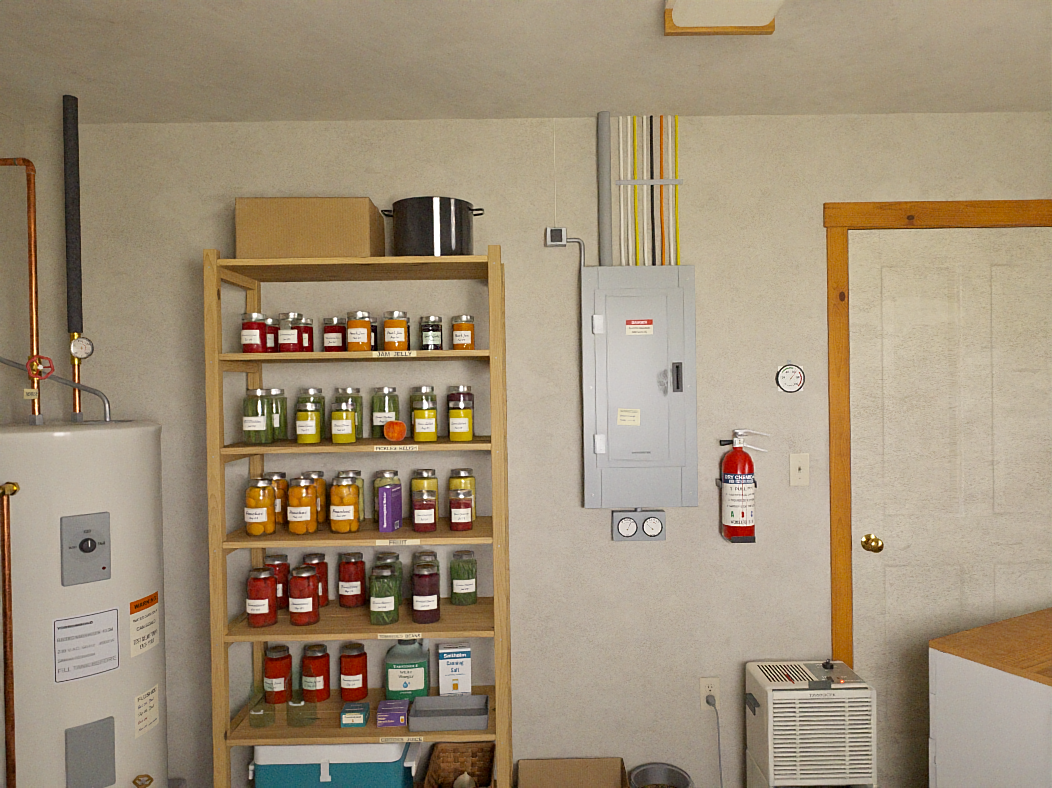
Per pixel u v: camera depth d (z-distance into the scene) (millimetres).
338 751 2316
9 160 2185
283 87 2343
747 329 2662
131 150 2635
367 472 2654
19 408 2580
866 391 2668
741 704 2674
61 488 2072
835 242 2647
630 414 2547
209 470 2255
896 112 2650
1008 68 2288
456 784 2526
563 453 2660
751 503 2552
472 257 2261
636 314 2544
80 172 2634
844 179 2660
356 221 2298
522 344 2655
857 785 2399
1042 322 2675
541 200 2651
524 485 2660
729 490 2557
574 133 2650
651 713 2671
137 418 2644
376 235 2422
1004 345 2675
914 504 2677
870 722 2306
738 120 2655
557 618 2665
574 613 2665
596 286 2550
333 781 2317
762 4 1704
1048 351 2676
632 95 2454
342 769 2317
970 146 2664
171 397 2645
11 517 2030
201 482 2649
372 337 2514
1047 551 2680
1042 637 2124
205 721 2656
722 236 2658
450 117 2628
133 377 2643
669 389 2545
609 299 2543
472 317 2529
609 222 2596
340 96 2423
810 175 2659
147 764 2265
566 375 2657
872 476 2671
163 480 2647
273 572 2368
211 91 2365
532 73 2268
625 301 2543
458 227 2352
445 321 2652
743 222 2658
